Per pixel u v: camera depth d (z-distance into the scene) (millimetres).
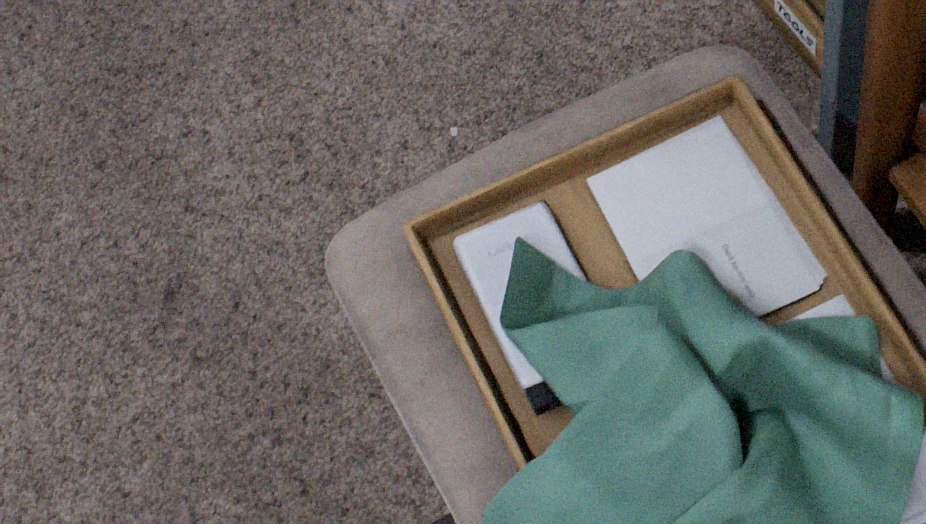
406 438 1453
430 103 1657
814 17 1611
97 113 1651
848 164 1602
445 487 1055
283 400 1473
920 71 1331
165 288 1537
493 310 1091
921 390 1071
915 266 1551
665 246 1132
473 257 1113
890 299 1124
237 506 1415
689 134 1185
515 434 1040
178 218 1581
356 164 1616
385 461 1441
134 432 1453
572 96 1661
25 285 1538
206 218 1581
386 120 1646
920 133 1447
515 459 1029
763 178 1166
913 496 1028
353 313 1126
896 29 1256
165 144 1629
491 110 1652
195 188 1600
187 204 1590
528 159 1177
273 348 1503
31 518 1404
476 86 1668
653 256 1128
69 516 1406
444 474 1057
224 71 1680
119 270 1548
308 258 1557
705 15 1718
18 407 1465
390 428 1459
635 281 1121
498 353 1090
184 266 1551
